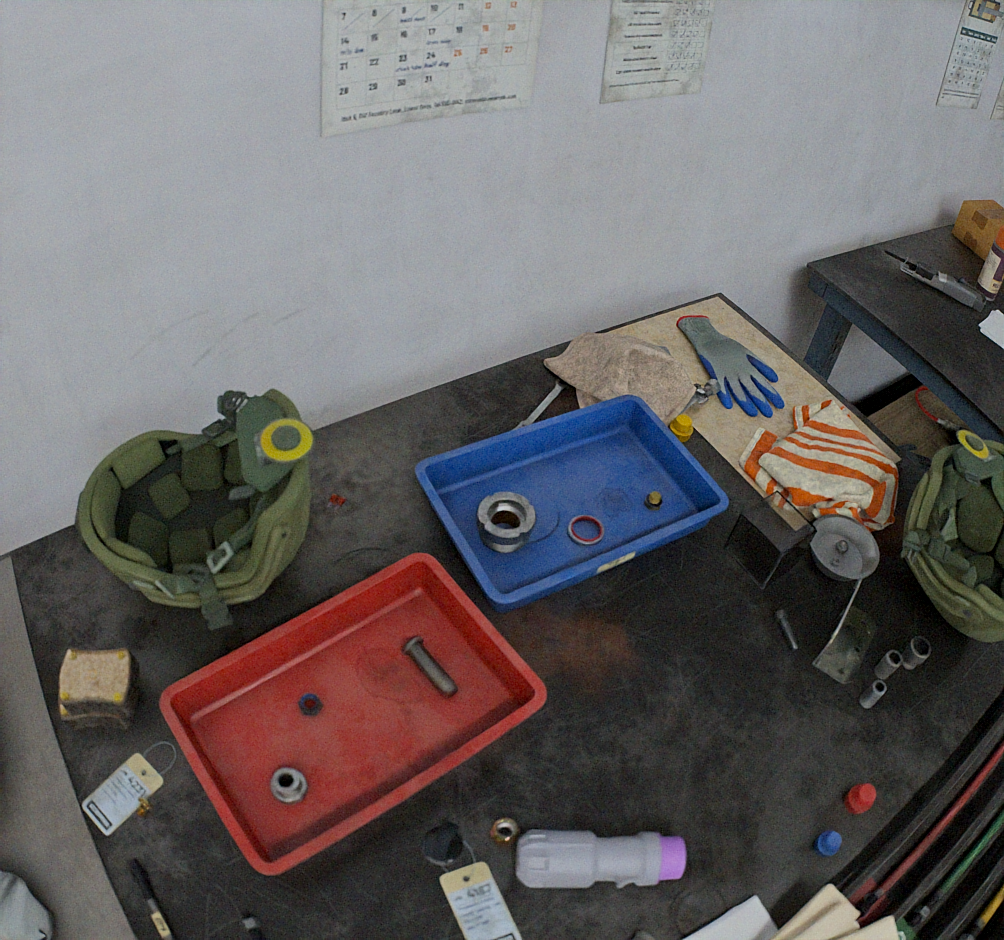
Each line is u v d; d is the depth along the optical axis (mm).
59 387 845
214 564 748
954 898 656
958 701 846
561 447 1085
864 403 2525
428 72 841
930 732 815
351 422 1095
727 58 1072
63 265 743
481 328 1220
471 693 825
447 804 739
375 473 1034
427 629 875
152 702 775
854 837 723
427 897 668
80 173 682
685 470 1033
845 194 1539
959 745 801
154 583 743
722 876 697
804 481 1026
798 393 1228
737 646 894
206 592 745
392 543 958
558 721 814
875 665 883
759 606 936
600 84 992
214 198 808
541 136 1009
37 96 586
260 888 652
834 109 1304
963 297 1525
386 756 765
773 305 1691
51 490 937
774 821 740
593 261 1254
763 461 1072
